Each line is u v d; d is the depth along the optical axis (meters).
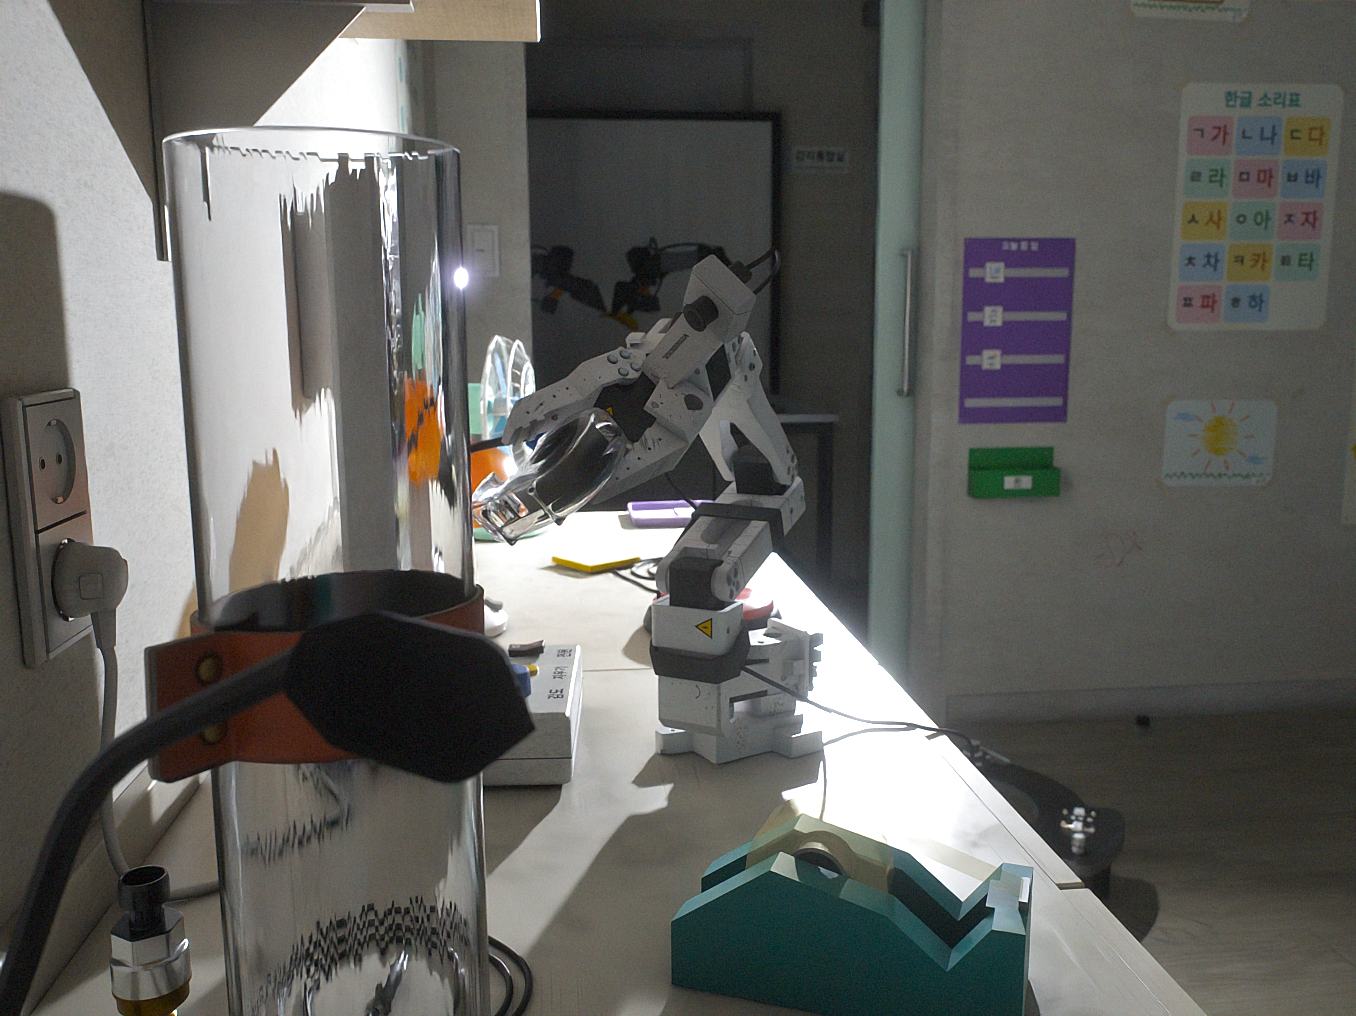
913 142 2.854
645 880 0.610
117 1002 0.473
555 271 3.518
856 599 4.268
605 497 0.615
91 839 0.584
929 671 2.931
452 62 2.581
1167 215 2.816
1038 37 2.713
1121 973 0.521
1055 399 2.855
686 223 4.123
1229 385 2.904
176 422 0.751
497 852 0.642
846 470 4.533
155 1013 0.471
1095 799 2.512
